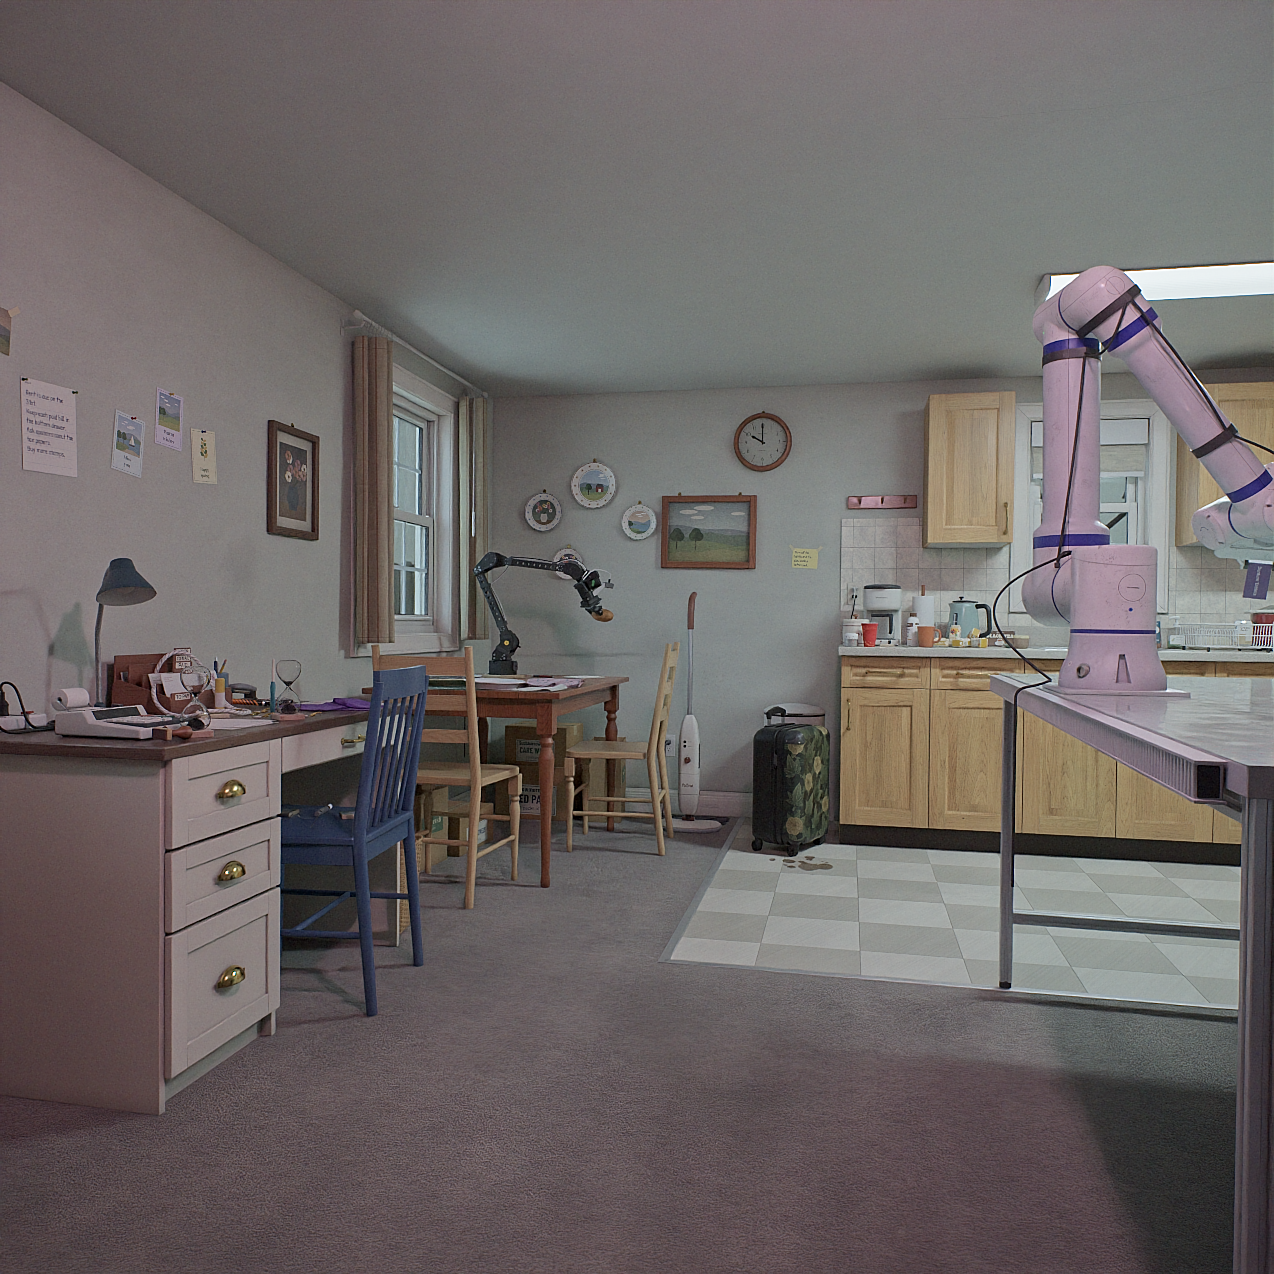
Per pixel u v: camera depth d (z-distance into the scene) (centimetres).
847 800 450.4
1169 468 474.3
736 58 216.8
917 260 335.4
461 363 475.2
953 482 466.2
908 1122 201.5
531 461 542.5
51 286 244.3
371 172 273.7
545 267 345.6
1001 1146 192.6
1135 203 288.7
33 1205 170.0
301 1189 175.6
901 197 286.3
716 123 245.0
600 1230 164.6
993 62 217.4
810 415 511.0
